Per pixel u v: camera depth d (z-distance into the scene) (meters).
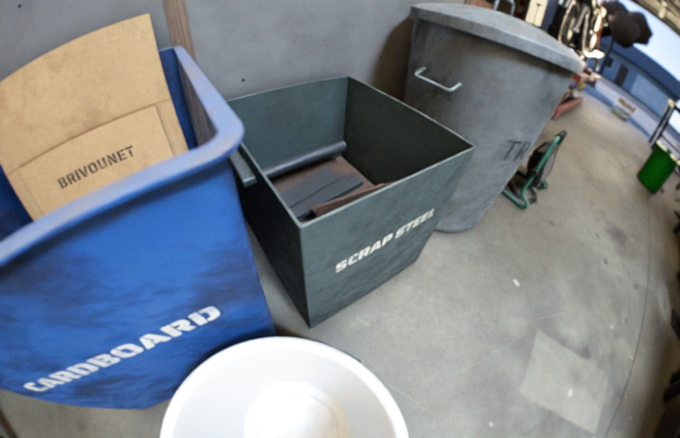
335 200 0.570
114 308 0.160
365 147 0.696
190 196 0.141
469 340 0.544
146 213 0.129
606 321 0.527
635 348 0.432
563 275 0.662
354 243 0.373
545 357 0.489
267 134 0.614
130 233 0.130
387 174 0.661
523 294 0.624
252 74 0.507
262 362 0.326
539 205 0.896
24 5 0.138
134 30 0.291
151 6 0.302
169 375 0.318
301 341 0.298
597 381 0.405
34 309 0.106
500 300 0.615
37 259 0.094
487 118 0.467
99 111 0.321
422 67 0.500
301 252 0.309
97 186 0.367
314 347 0.293
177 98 0.423
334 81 0.614
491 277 0.667
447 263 0.702
